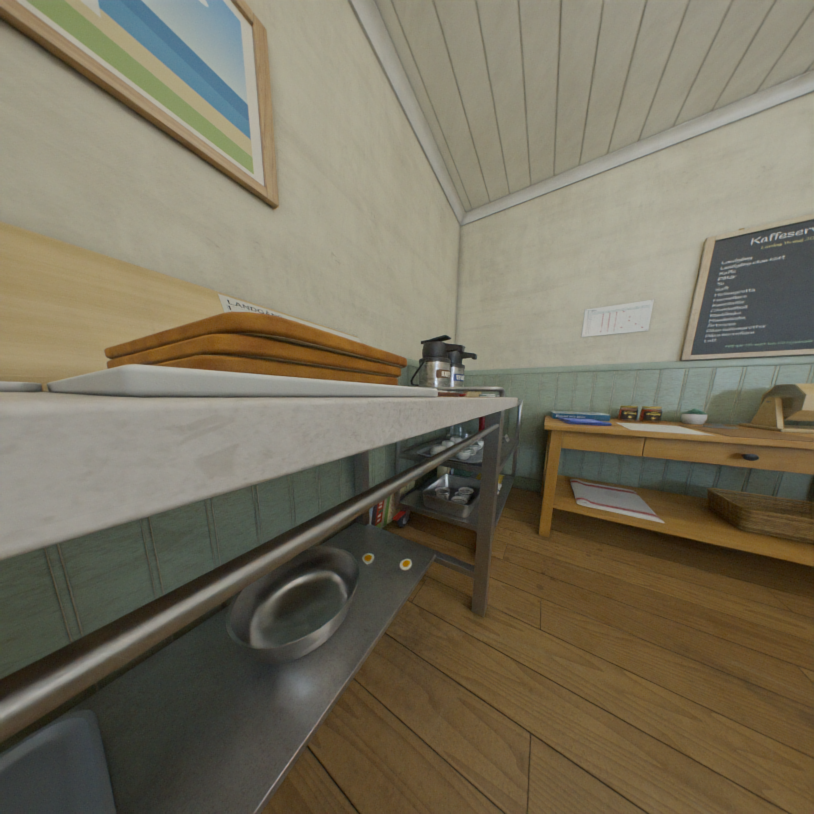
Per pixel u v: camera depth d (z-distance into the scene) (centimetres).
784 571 87.3
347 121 73.2
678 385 116.7
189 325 11.1
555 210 132.7
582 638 62.0
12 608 33.0
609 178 119.6
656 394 121.2
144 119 38.9
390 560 70.3
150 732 34.1
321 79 64.5
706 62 83.3
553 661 56.5
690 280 110.2
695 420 106.5
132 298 36.5
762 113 94.3
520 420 145.4
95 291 33.4
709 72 85.8
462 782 38.6
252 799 28.6
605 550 98.0
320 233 69.0
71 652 6.0
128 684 39.6
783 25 74.8
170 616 7.2
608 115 99.3
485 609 68.7
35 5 29.8
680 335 114.2
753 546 77.1
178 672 41.4
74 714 34.6
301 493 72.0
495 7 72.1
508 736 43.9
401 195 100.6
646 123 102.0
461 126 104.0
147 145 39.4
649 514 96.2
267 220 56.4
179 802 28.3
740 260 101.3
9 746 33.8
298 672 41.7
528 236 141.0
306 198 64.2
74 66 32.6
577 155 115.8
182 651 44.8
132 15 36.2
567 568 87.3
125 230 38.3
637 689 51.3
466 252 160.8
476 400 24.4
